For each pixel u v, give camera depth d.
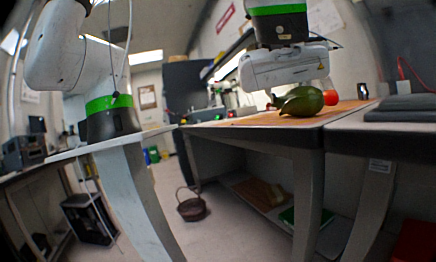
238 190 1.425
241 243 0.948
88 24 1.264
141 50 2.829
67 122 3.065
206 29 2.225
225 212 1.403
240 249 0.887
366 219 0.137
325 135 0.158
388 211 0.388
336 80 0.715
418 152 0.052
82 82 0.205
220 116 1.057
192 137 1.408
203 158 1.454
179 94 1.874
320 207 0.270
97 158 0.276
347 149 0.131
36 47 0.074
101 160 0.278
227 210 1.433
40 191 0.706
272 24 0.189
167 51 3.310
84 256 0.633
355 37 0.505
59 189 1.111
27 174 0.314
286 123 0.251
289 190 1.318
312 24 0.717
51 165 0.613
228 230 1.126
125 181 0.290
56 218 0.819
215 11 1.790
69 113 3.099
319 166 0.254
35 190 0.619
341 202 0.793
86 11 0.150
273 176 1.523
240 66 0.262
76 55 0.164
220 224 1.225
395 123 0.089
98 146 0.187
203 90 1.994
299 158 0.268
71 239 0.781
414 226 0.171
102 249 0.810
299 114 0.277
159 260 0.318
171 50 3.320
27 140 0.436
